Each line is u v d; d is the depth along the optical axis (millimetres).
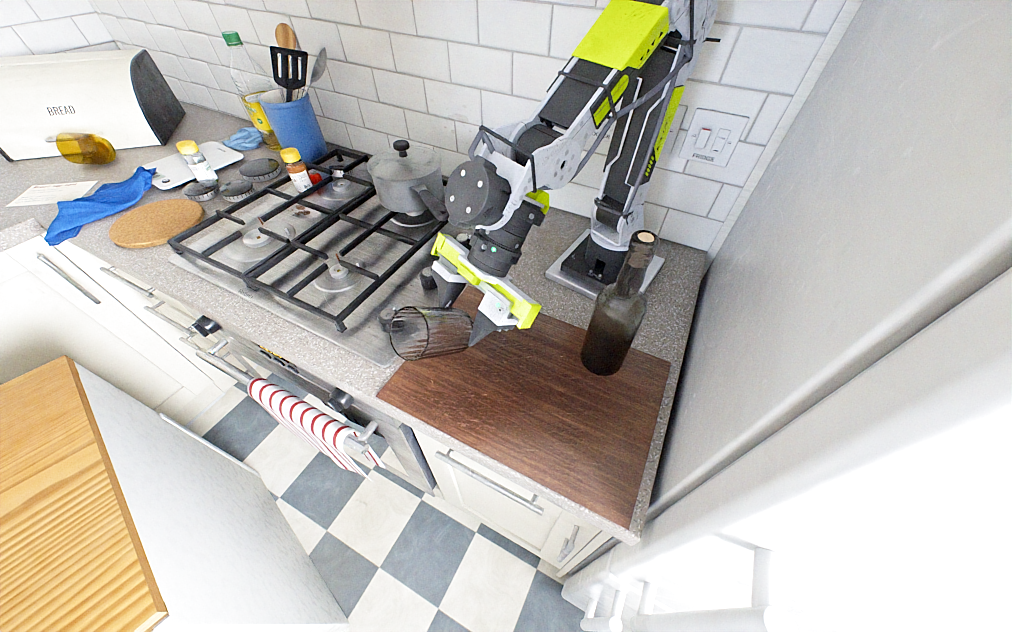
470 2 675
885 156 257
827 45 511
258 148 1085
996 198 156
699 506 337
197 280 715
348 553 1188
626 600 675
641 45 369
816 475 206
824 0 482
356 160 946
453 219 381
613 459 497
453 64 769
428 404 546
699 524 326
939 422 148
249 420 1480
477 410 541
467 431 519
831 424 203
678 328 654
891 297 195
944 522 182
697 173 696
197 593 580
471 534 1228
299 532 1224
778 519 250
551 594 1126
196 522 728
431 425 524
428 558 1182
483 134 385
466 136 874
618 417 537
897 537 206
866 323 207
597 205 610
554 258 775
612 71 376
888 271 206
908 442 161
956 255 165
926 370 157
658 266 739
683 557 384
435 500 1295
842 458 189
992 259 154
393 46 803
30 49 1115
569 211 887
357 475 1347
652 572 474
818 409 219
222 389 1540
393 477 1344
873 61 344
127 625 475
